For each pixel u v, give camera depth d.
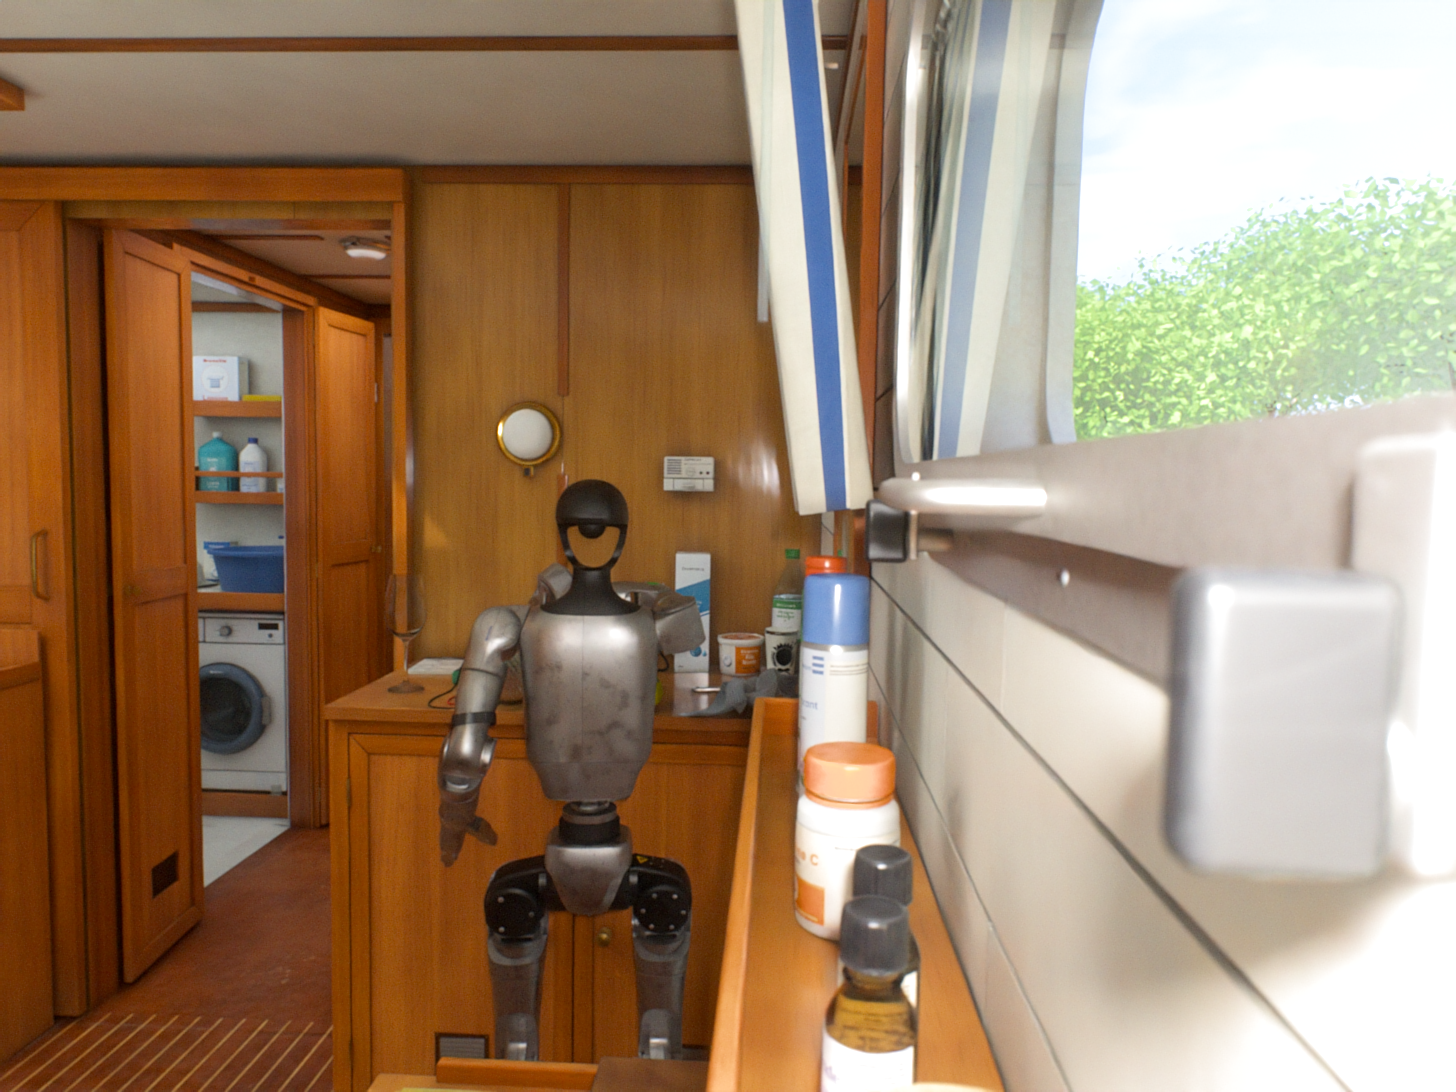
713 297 2.195
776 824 0.648
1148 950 0.238
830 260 0.668
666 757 1.785
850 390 0.710
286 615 3.600
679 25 1.502
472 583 2.269
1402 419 0.110
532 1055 1.586
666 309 2.202
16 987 2.215
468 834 1.818
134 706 2.496
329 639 3.640
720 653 2.158
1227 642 0.098
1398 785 0.098
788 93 0.683
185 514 2.746
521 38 1.549
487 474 2.249
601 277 2.204
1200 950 0.209
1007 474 0.301
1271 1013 0.183
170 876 2.810
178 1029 2.325
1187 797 0.101
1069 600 0.290
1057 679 0.320
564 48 1.576
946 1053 0.392
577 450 2.235
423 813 1.820
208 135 2.035
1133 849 0.249
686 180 2.173
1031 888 0.347
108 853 2.444
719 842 1.795
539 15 1.478
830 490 0.665
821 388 0.670
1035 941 0.340
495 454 2.245
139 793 2.541
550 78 1.711
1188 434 0.167
